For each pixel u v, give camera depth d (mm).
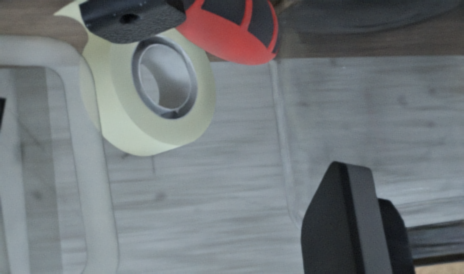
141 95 367
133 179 441
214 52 254
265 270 449
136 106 360
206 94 389
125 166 442
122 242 433
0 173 423
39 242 423
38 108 437
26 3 355
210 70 394
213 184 452
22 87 437
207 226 446
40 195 428
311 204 189
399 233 175
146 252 435
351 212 169
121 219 435
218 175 454
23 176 428
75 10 366
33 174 429
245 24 248
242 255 448
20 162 428
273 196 459
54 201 429
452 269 326
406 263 170
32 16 369
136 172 442
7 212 420
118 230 434
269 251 452
